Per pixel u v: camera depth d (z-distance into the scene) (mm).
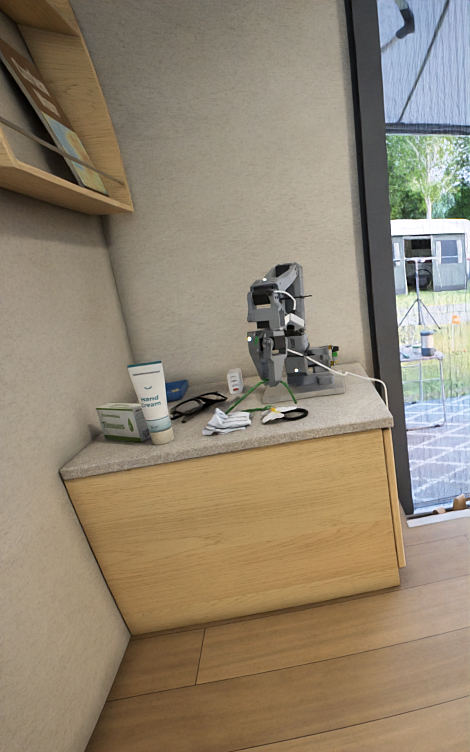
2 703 486
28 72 725
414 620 881
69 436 724
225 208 1010
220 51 881
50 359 690
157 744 618
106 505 722
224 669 761
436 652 806
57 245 745
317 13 906
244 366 1171
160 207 960
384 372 1267
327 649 813
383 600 936
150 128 894
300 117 981
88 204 770
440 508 1408
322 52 939
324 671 766
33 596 566
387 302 1197
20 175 563
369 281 1191
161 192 949
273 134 978
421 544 1115
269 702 702
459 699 712
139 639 817
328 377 1002
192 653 791
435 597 941
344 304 1195
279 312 794
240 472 783
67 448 712
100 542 741
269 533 843
